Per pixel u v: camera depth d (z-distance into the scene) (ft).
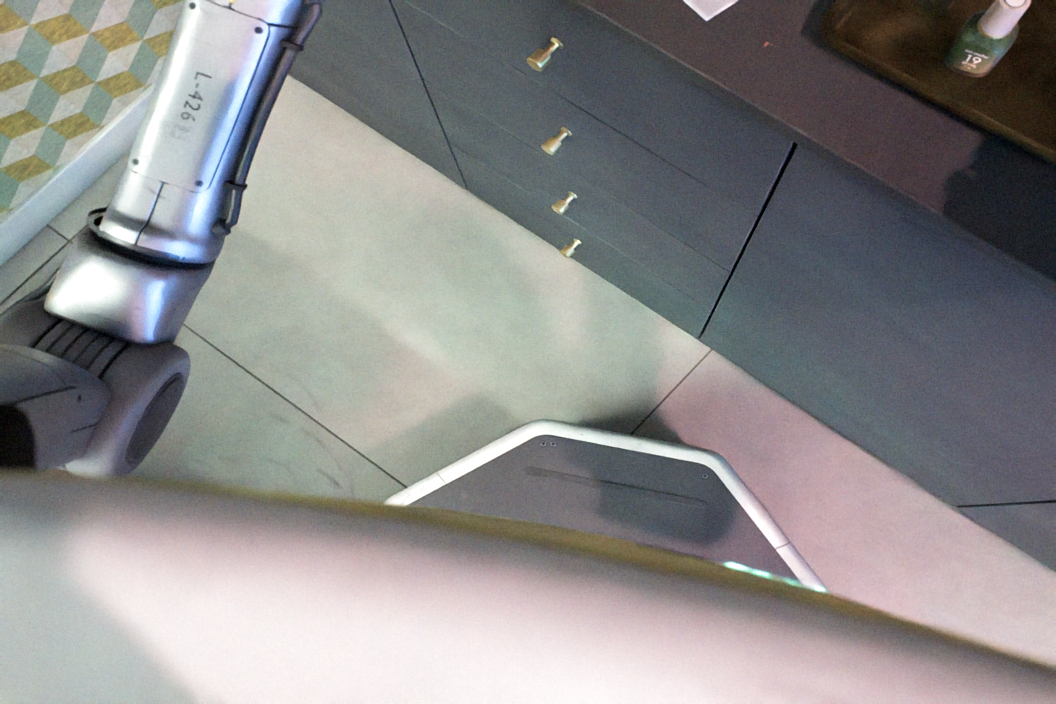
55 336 1.824
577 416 4.879
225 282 5.164
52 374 1.587
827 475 4.736
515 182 4.174
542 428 4.025
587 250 4.447
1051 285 2.077
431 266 5.116
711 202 2.933
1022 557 4.591
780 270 3.082
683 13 2.259
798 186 2.455
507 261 5.097
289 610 0.356
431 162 4.857
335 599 0.357
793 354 3.842
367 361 5.013
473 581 0.361
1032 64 2.163
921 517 4.662
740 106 2.240
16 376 1.484
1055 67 2.158
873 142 2.155
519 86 3.084
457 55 3.192
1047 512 3.592
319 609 0.356
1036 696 0.348
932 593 4.577
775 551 3.849
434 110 3.973
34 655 0.356
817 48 2.218
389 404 4.952
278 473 4.902
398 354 5.012
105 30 4.662
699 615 0.358
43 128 4.812
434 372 4.978
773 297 3.366
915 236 2.298
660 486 3.937
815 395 4.194
